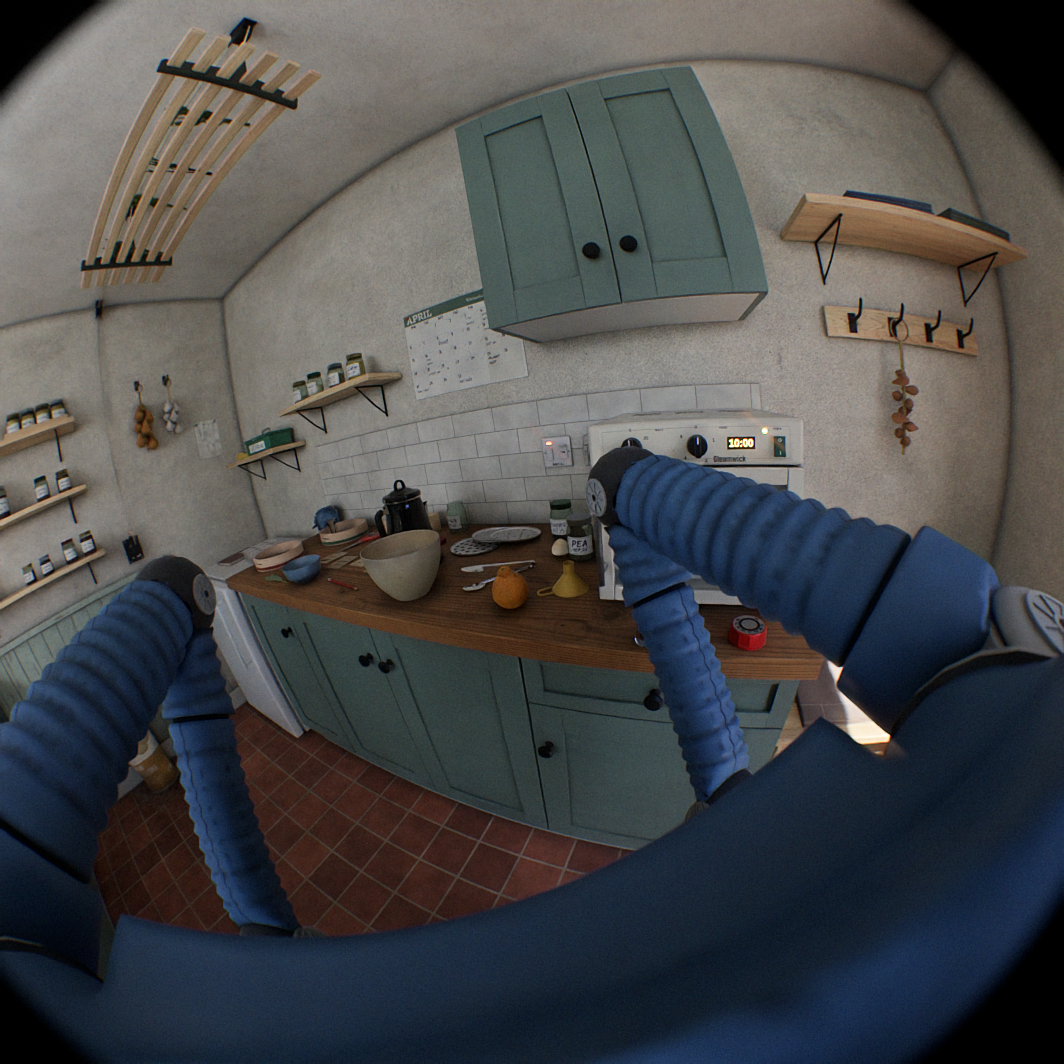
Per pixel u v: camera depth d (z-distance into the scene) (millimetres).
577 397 987
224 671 1697
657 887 83
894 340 514
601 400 962
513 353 1020
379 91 530
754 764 527
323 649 1028
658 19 254
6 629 581
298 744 1475
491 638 630
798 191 488
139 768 984
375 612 768
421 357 1150
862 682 139
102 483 1087
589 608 658
